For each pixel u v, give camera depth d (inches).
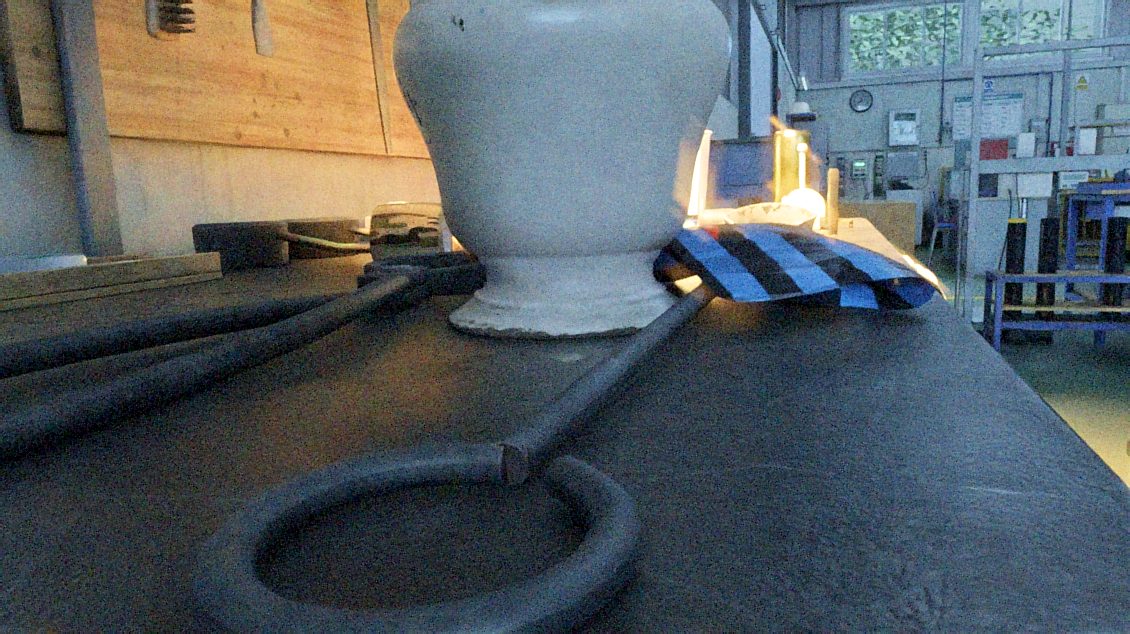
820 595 3.65
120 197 27.82
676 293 15.01
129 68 27.26
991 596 3.58
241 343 8.86
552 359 9.26
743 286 11.28
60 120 24.86
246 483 5.43
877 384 7.53
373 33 38.52
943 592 3.63
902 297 12.09
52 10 24.42
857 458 5.49
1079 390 124.73
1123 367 138.82
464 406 7.28
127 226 28.12
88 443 6.52
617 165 10.16
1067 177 291.43
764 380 7.85
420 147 46.51
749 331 10.64
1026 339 166.77
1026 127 416.72
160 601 3.82
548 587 3.29
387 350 10.22
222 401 7.80
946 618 3.42
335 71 38.50
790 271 11.69
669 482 5.16
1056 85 409.02
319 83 37.33
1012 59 418.73
